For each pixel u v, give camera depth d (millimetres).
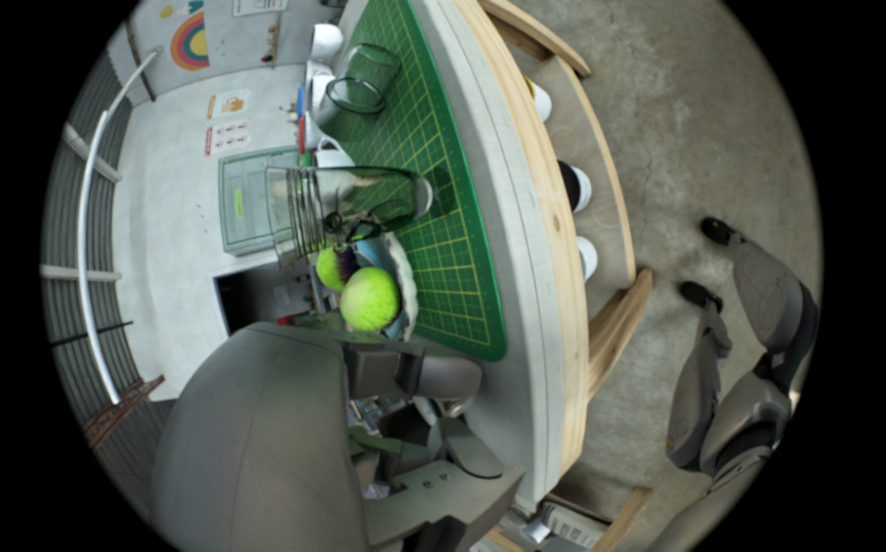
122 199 1173
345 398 51
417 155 246
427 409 237
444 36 167
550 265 201
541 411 187
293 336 59
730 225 346
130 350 1136
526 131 208
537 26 426
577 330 226
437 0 173
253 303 5478
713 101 256
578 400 231
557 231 215
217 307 1989
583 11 480
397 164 287
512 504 1265
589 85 653
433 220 249
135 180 1299
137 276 1367
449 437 74
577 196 545
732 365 317
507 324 194
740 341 302
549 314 196
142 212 1422
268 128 2376
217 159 2030
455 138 191
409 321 256
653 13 243
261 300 5609
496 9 355
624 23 380
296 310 6101
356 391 80
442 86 187
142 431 690
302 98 573
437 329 295
